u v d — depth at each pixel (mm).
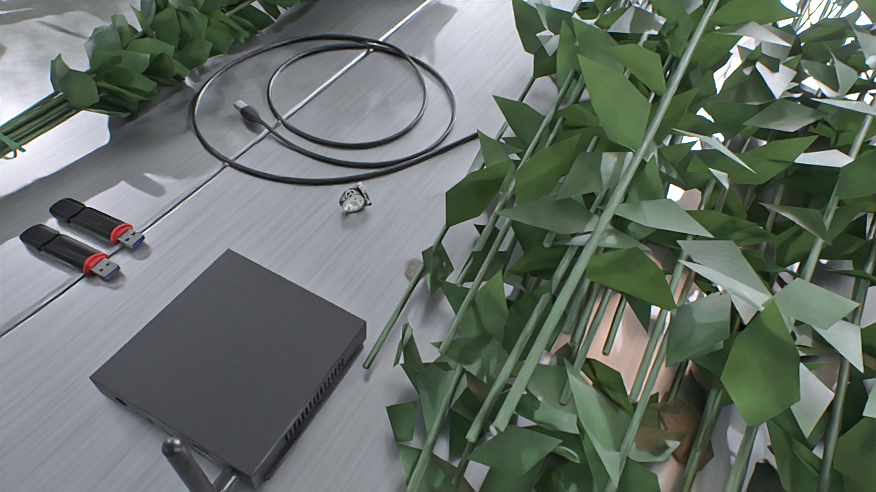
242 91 547
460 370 352
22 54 540
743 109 458
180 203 454
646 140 365
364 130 532
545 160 386
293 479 334
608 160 381
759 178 446
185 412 326
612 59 454
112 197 450
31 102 504
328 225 456
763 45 479
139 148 485
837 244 457
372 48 613
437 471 326
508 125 519
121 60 472
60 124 492
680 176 437
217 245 432
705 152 431
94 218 424
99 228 419
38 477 324
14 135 439
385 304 415
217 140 502
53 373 359
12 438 335
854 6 766
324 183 484
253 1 580
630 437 328
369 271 432
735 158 365
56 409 346
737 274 305
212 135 505
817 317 302
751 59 447
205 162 484
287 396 338
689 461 355
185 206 452
